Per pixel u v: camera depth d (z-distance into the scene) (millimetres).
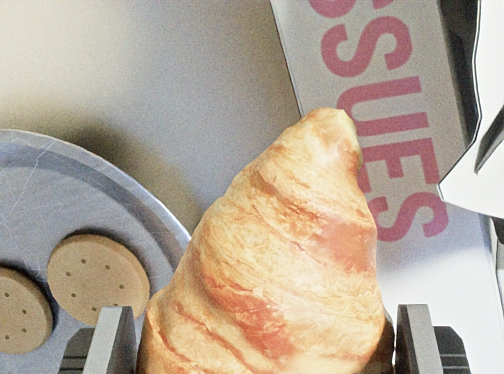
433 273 255
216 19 301
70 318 371
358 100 237
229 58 307
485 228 245
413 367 198
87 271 350
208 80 312
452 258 251
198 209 337
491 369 264
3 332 376
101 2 309
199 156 326
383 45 229
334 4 227
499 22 180
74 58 321
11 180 347
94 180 331
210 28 303
